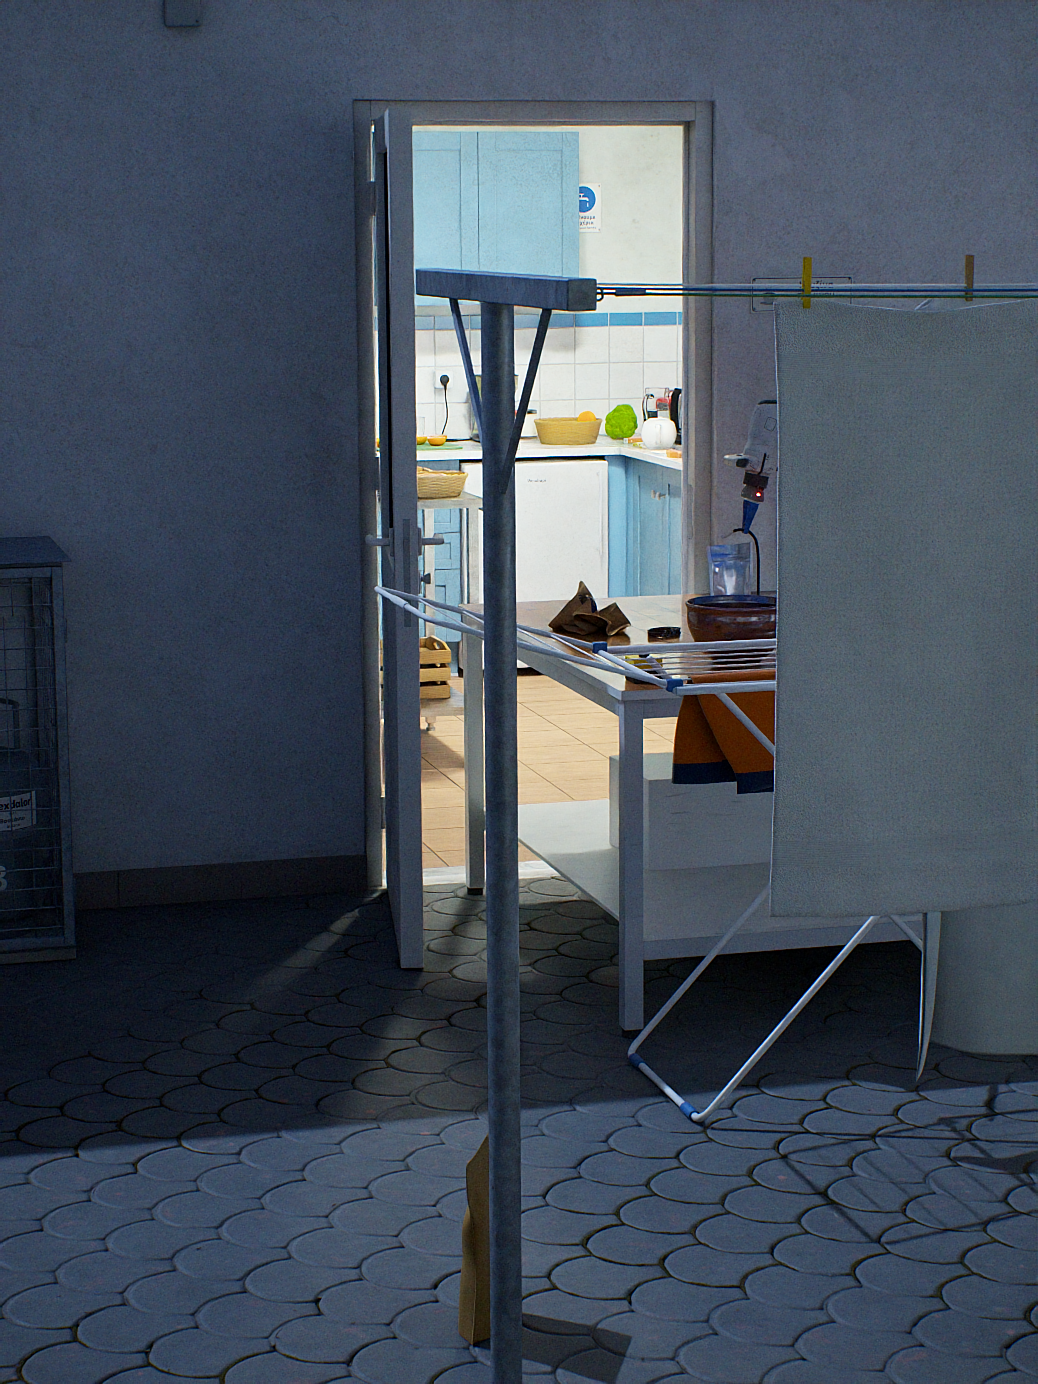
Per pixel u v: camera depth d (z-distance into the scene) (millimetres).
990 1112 5798
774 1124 5731
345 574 7604
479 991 6729
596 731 10112
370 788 7743
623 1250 5041
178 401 7414
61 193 7253
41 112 7208
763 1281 4891
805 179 7762
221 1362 4564
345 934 7267
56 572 6862
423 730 10158
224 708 7576
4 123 7189
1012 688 4208
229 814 7626
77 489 7383
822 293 7820
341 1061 6181
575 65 7545
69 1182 5421
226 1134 5695
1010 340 4115
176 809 7587
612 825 7202
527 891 7723
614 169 11727
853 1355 4574
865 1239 5087
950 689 4187
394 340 6657
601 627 7058
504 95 7509
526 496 11191
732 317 7770
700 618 6462
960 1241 5075
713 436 7820
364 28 7385
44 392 7321
